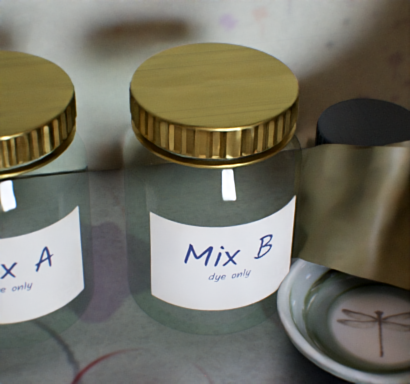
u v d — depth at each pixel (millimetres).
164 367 473
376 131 508
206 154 427
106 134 584
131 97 441
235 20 558
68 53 548
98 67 557
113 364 474
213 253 453
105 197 572
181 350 482
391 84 606
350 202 481
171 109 430
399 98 613
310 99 600
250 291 472
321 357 448
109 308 503
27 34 537
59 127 427
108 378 467
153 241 461
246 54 467
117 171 592
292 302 483
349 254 473
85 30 542
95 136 583
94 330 491
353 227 474
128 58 558
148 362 475
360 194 475
